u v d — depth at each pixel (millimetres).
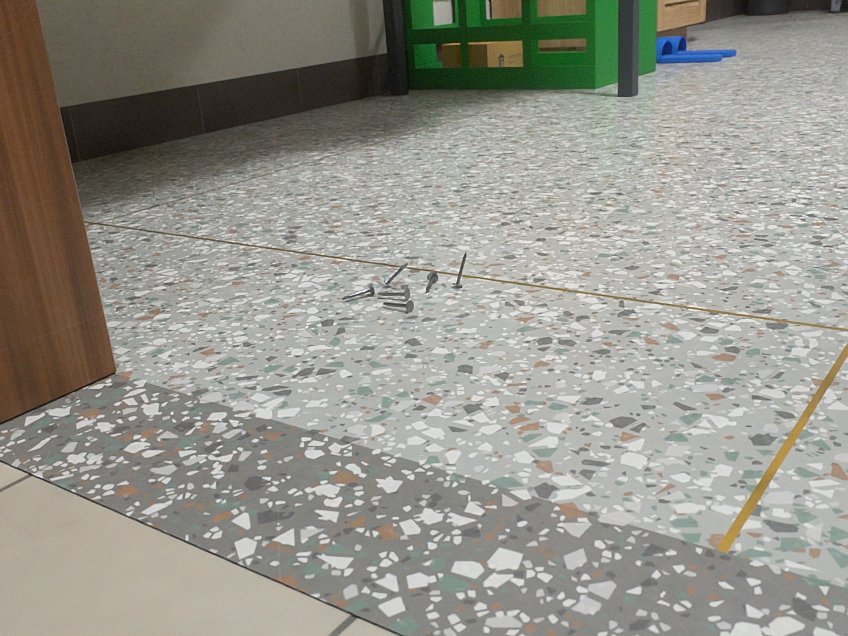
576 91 2048
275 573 414
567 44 2528
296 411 575
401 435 533
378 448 520
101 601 405
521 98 2003
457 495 466
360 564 416
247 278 859
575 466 485
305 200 1169
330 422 557
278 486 488
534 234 930
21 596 413
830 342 614
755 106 1637
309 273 859
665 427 518
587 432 520
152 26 1700
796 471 463
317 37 2068
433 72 2297
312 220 1062
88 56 1600
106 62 1631
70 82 1579
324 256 911
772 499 441
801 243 832
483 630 367
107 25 1621
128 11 1652
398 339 680
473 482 477
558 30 2060
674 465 478
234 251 956
